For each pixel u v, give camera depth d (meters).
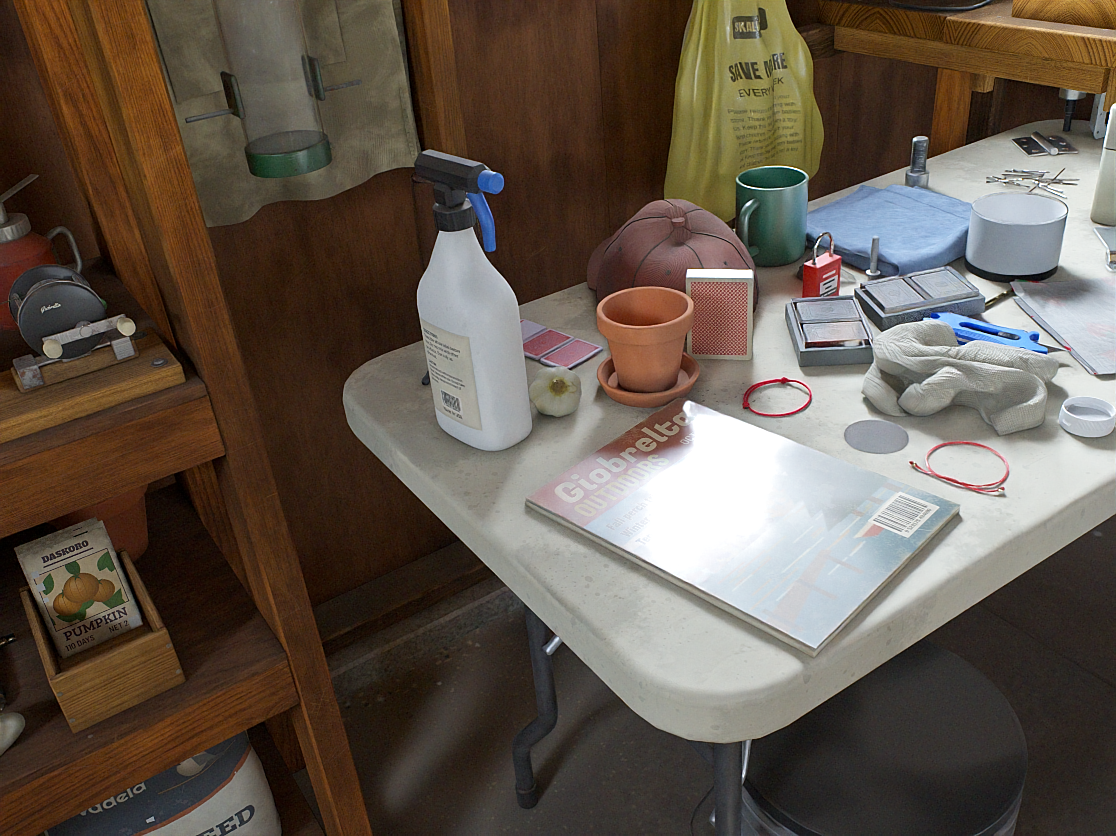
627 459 0.882
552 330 1.110
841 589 0.721
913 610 0.717
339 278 1.537
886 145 2.088
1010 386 0.899
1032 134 1.503
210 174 1.320
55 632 1.083
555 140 1.650
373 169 1.475
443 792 1.521
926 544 0.764
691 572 0.750
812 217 1.295
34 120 1.237
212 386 0.917
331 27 1.364
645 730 1.586
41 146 1.252
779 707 0.670
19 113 1.226
